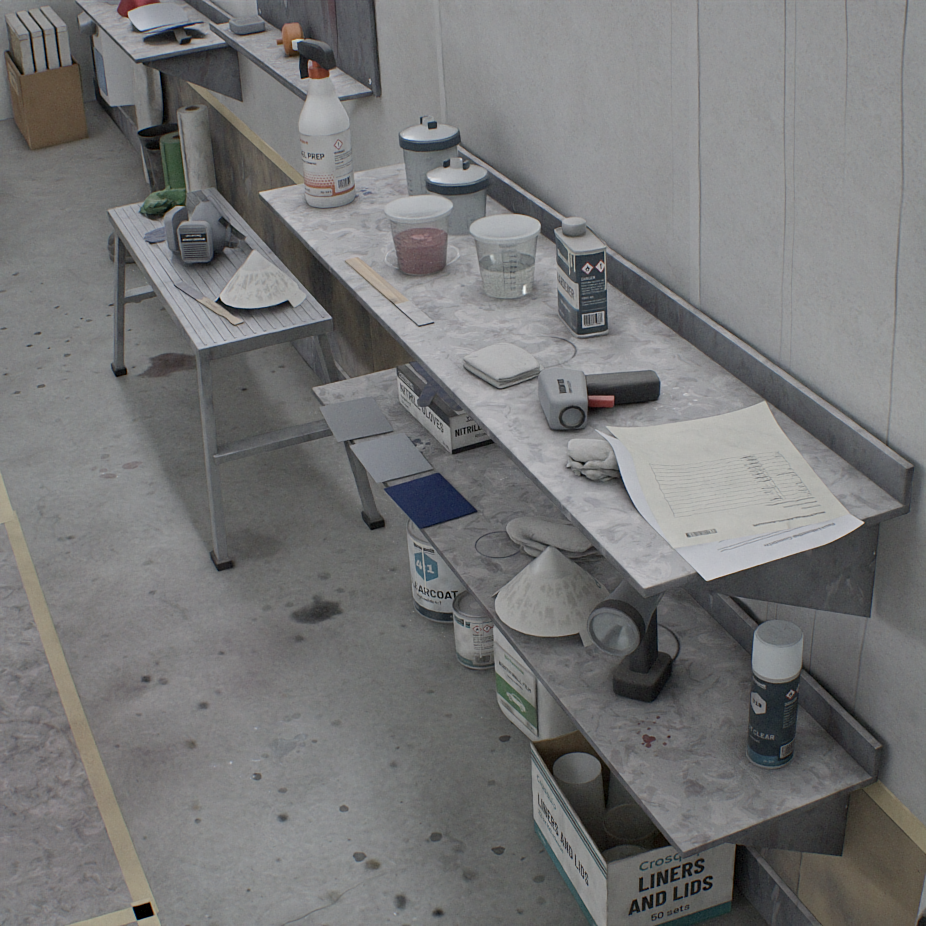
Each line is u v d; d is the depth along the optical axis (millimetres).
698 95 2046
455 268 2476
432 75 2941
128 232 3914
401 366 2968
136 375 4329
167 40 4216
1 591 3410
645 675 2178
